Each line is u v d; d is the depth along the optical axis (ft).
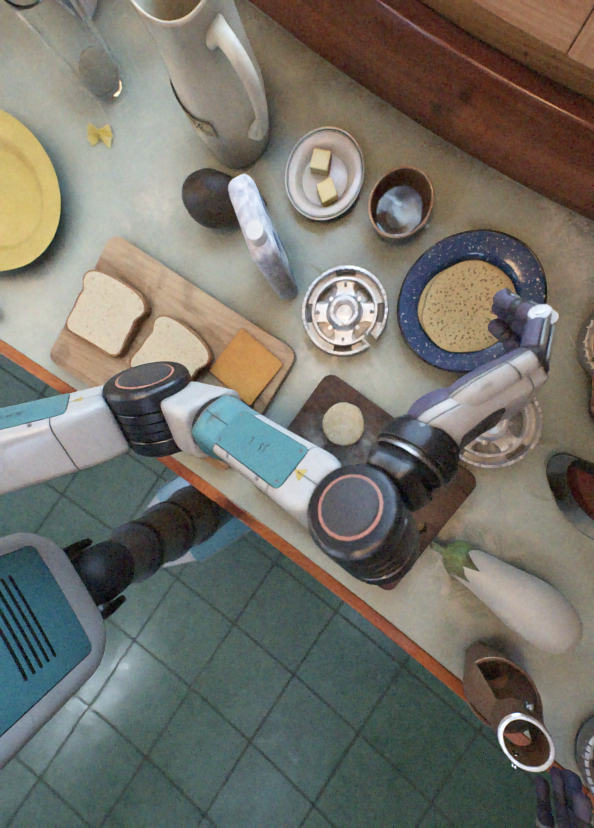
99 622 1.803
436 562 1.751
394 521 0.738
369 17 1.463
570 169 1.473
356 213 1.748
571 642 1.451
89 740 5.374
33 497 5.398
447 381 1.714
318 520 0.807
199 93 1.452
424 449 0.825
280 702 4.986
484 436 1.635
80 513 5.312
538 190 1.622
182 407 1.256
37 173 1.905
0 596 1.502
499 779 4.634
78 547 2.021
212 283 1.860
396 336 1.739
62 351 1.919
